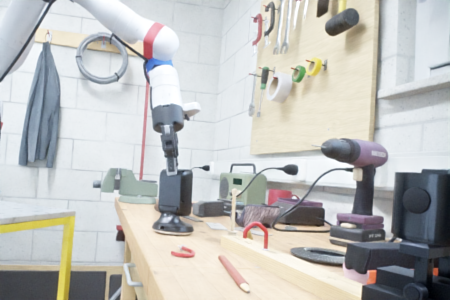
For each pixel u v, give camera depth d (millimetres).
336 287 415
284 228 1031
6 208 1082
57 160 2391
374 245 487
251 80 2012
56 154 2390
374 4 1061
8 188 2336
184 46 2551
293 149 1450
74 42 2396
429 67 959
